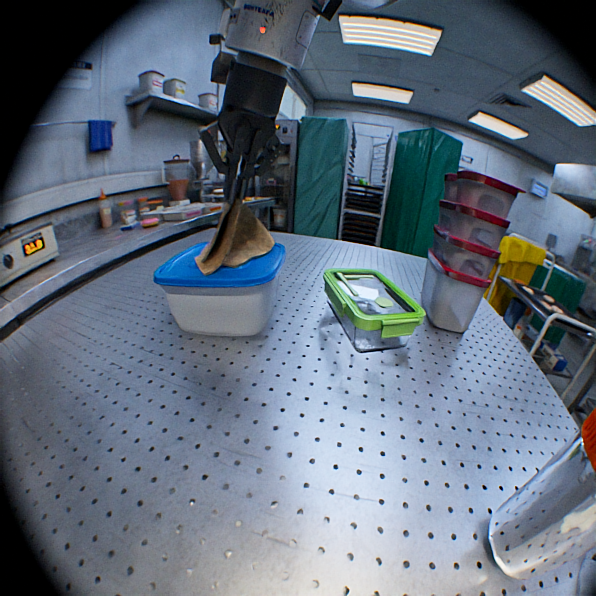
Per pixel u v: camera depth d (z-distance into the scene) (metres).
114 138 0.848
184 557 0.131
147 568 0.115
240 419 0.249
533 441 0.246
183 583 0.116
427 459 0.230
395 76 2.700
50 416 0.180
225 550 0.144
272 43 0.146
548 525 0.095
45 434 0.160
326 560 0.150
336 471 0.214
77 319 0.350
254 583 0.129
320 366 0.337
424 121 4.085
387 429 0.260
